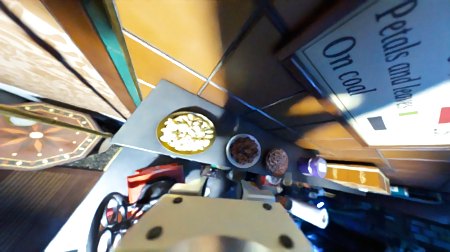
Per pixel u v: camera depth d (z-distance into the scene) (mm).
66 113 552
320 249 1801
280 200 711
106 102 429
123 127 141
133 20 103
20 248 723
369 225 2062
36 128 501
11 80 407
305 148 381
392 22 65
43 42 183
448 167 273
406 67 85
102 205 160
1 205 710
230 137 227
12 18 151
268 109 197
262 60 112
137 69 168
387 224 3219
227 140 222
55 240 298
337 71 99
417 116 129
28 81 379
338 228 3084
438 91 97
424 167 311
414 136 167
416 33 67
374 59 85
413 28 66
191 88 185
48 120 252
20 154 471
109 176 368
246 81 144
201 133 172
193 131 166
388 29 68
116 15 104
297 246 51
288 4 72
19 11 138
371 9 62
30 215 757
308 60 96
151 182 320
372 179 343
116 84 251
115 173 377
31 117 220
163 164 454
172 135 151
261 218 66
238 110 224
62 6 113
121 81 234
